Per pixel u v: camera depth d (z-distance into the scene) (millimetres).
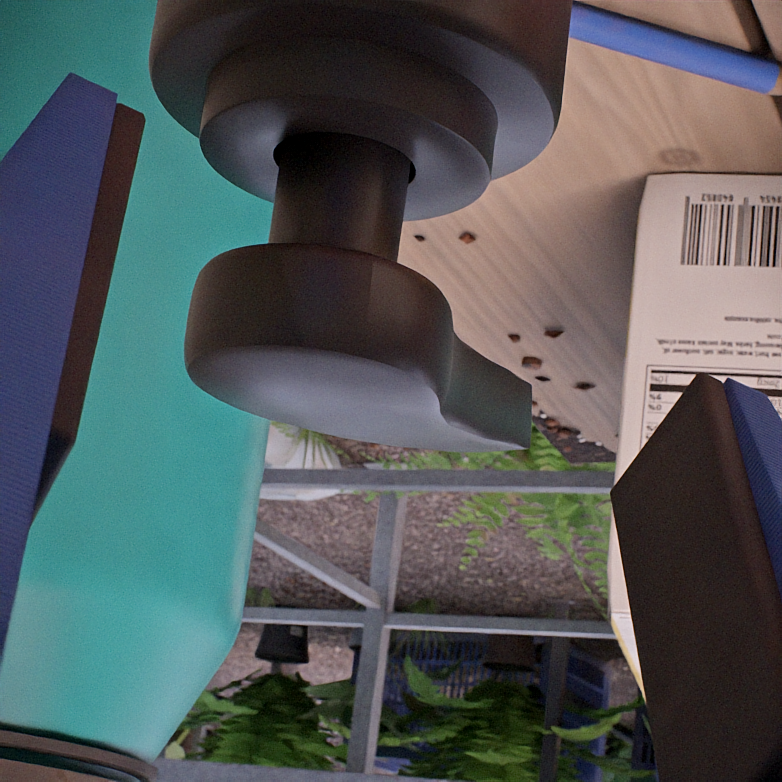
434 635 4837
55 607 261
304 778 1954
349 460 3640
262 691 4945
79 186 95
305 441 3394
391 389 146
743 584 102
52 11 283
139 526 268
